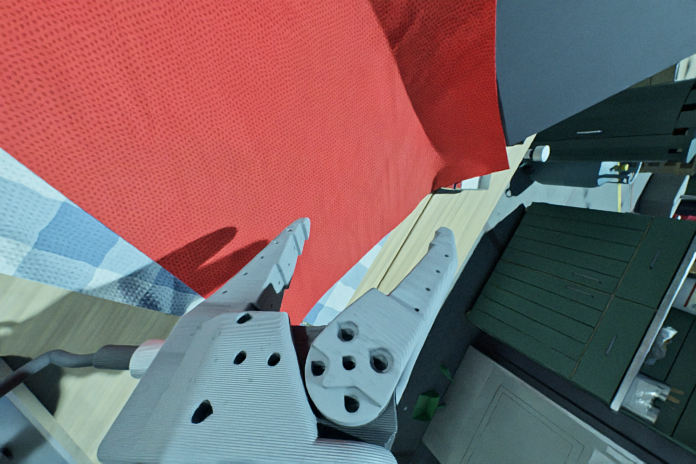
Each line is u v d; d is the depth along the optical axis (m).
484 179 0.265
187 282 0.152
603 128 1.288
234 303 0.078
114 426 0.052
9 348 0.119
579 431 1.564
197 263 0.152
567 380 1.626
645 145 1.197
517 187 1.936
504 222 1.975
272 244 0.105
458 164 0.232
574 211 1.782
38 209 0.112
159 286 0.146
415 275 0.086
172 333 0.068
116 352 0.072
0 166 0.103
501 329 1.750
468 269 1.865
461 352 2.193
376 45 0.176
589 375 1.362
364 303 0.063
